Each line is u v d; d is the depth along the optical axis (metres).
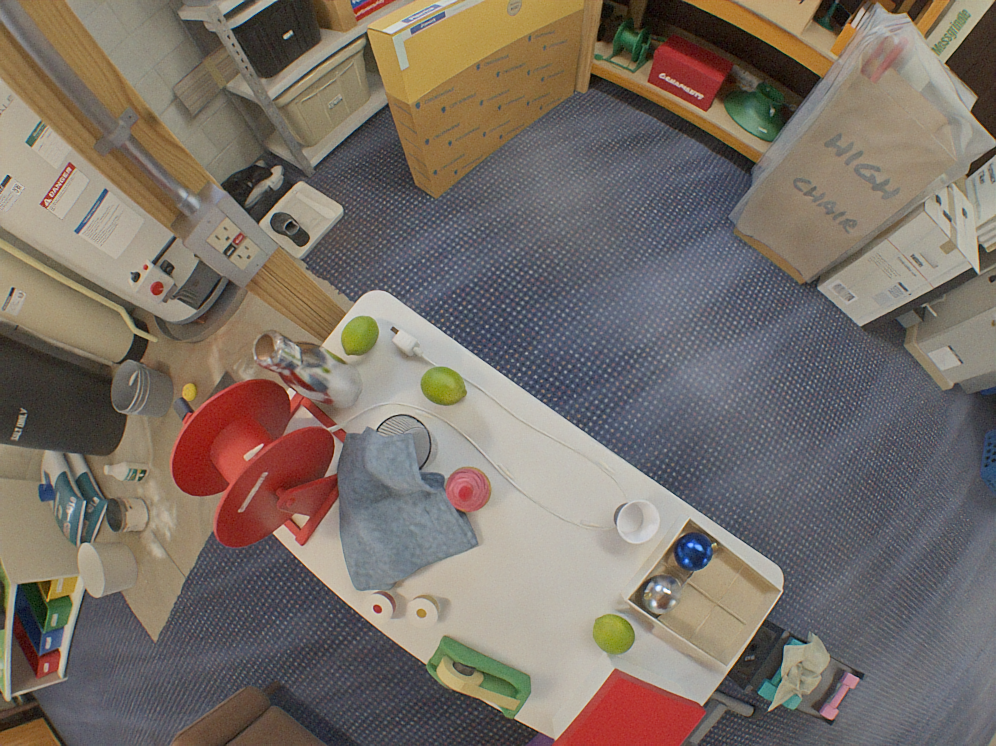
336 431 0.571
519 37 1.154
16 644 0.642
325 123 1.502
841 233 1.126
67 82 0.111
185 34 0.860
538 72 1.399
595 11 1.261
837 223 1.108
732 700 1.015
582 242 1.497
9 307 0.619
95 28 0.503
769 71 1.857
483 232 1.504
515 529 0.548
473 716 1.053
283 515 0.480
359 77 1.447
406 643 0.499
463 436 0.581
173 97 1.018
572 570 0.533
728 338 1.405
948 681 0.923
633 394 1.348
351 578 0.488
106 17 0.511
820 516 1.228
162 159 0.250
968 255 0.783
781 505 1.244
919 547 1.165
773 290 1.463
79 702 0.811
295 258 1.483
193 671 1.017
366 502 0.506
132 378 1.215
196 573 1.141
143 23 0.667
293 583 1.161
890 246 1.031
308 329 0.638
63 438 0.926
